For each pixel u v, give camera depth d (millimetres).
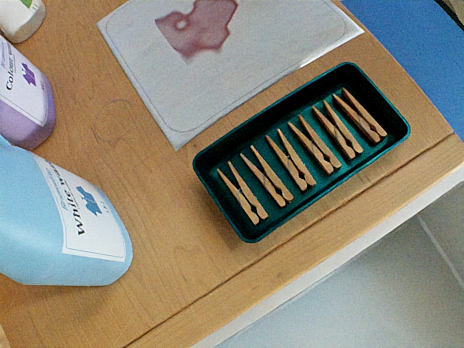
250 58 416
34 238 220
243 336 620
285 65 414
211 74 413
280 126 402
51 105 395
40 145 403
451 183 437
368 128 389
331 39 420
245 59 416
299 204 390
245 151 398
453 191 483
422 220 643
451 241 583
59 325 371
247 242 351
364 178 395
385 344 618
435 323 622
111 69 417
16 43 431
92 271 309
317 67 415
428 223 629
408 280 633
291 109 397
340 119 404
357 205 391
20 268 221
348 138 387
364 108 406
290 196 378
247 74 412
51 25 433
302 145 399
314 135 387
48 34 431
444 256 637
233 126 404
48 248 233
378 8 1179
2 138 262
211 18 426
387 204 392
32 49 428
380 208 391
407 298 629
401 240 643
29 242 217
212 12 427
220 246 385
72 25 431
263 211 376
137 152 400
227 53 417
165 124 404
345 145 386
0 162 210
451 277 633
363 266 636
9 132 341
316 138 387
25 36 421
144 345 370
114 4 435
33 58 425
